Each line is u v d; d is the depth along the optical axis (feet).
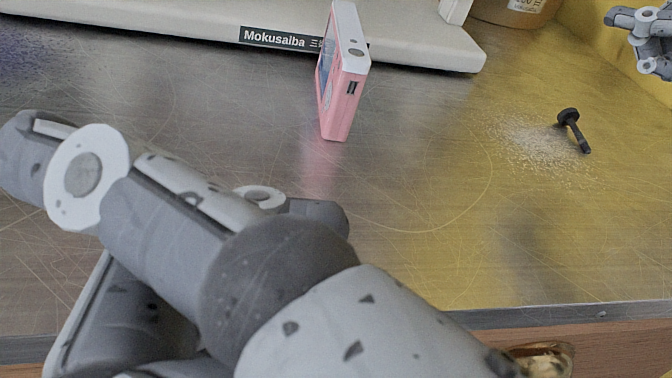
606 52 2.037
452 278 0.811
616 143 1.361
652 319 0.974
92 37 1.115
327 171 0.949
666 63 1.064
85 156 0.191
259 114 1.043
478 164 1.103
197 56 1.166
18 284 0.620
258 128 1.003
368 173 0.977
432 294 0.774
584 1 2.159
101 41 1.112
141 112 0.949
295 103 1.112
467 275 0.825
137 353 0.169
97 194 0.185
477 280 0.822
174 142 0.904
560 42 1.947
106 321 0.179
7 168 0.214
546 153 1.220
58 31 1.099
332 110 0.981
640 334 1.284
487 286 0.817
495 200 1.012
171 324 0.196
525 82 1.541
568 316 0.867
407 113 1.204
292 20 1.257
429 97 1.300
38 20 1.114
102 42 1.109
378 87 1.272
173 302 0.168
